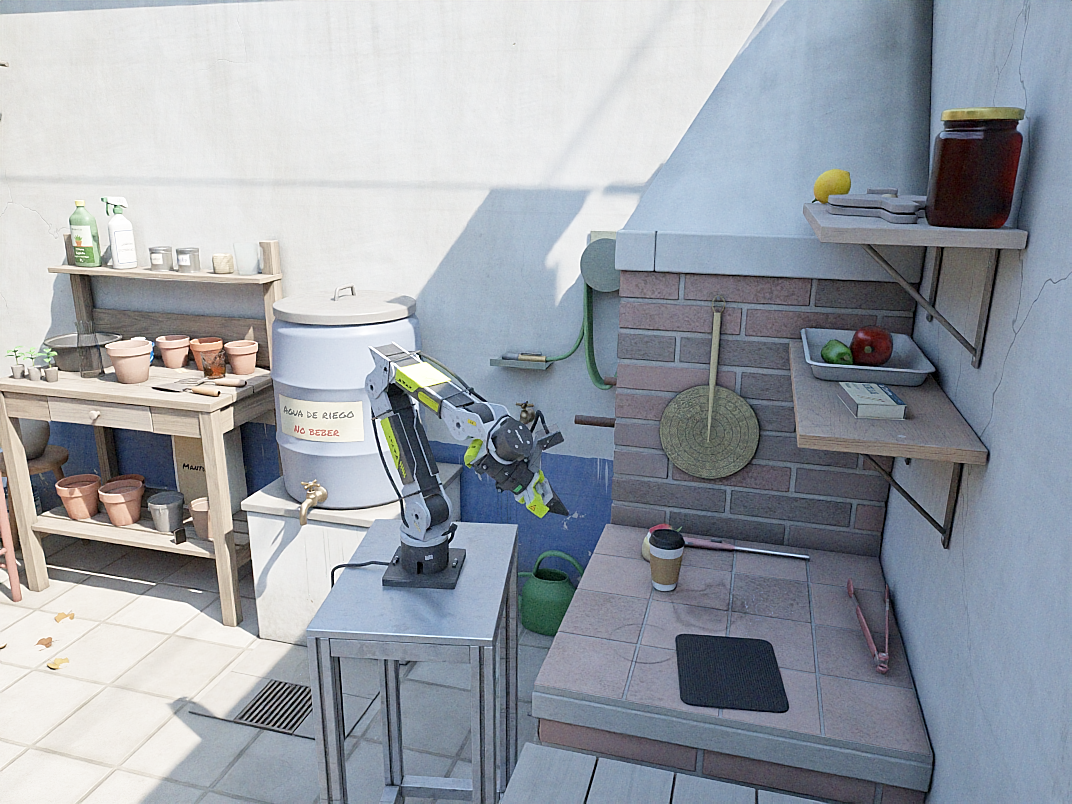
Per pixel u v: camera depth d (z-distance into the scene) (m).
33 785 2.198
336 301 2.614
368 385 1.564
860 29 1.644
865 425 1.072
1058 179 0.837
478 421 1.367
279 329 2.552
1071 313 0.770
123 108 3.035
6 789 2.184
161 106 2.990
